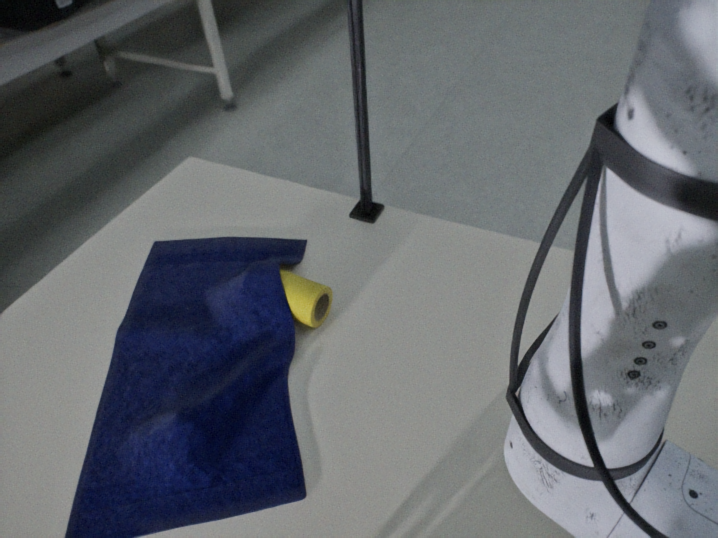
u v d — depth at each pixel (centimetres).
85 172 265.7
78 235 230.8
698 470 47.0
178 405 80.2
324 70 337.1
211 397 80.2
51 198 251.3
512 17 387.5
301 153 270.1
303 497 72.4
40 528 71.2
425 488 73.0
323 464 76.0
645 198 28.2
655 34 24.8
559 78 316.2
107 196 250.3
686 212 26.8
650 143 26.6
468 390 83.5
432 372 86.2
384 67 336.6
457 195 240.0
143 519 71.1
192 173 129.8
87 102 320.2
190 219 117.1
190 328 92.9
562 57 336.5
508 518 69.8
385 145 272.3
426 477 74.1
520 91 306.6
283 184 125.1
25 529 71.3
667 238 28.5
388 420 80.4
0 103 324.1
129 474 75.6
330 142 276.5
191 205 120.6
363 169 107.6
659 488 45.7
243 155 270.8
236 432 79.2
